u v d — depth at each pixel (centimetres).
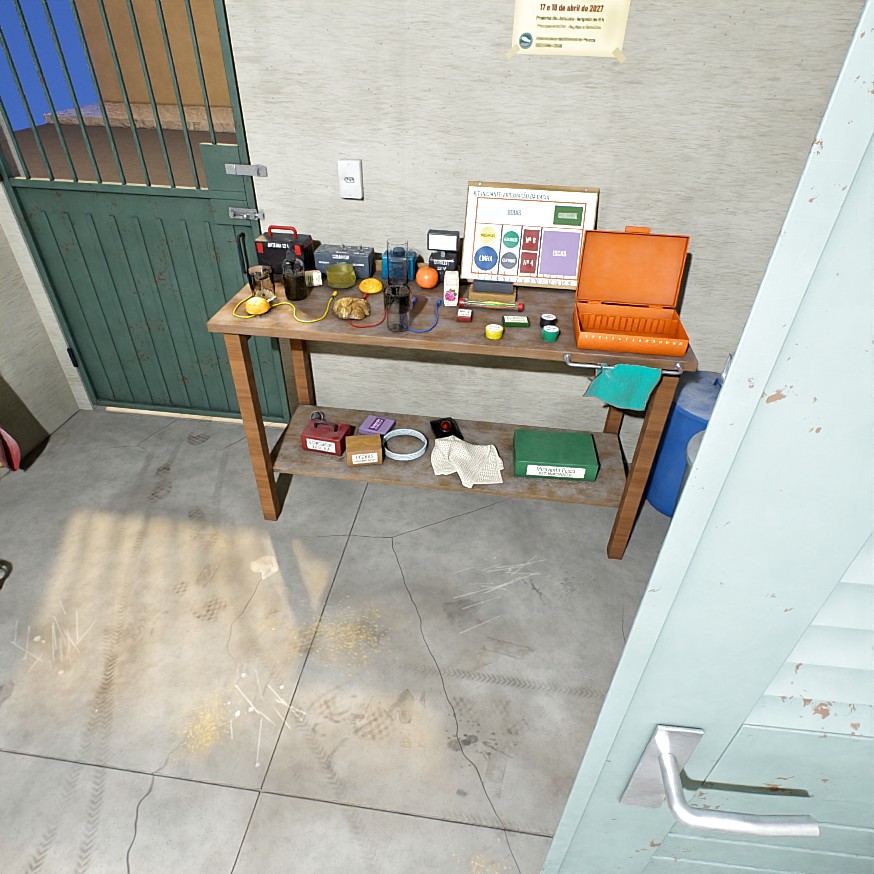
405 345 163.7
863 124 22.5
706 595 40.0
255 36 176.7
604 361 158.6
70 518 219.0
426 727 158.4
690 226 192.9
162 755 150.9
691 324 213.0
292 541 212.2
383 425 230.0
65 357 260.0
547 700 165.4
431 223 203.4
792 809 59.4
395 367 240.6
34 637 177.9
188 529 215.9
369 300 183.2
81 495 229.3
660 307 170.5
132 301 240.7
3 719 157.5
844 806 58.0
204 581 196.6
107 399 274.2
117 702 162.0
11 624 181.4
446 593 194.9
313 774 148.0
